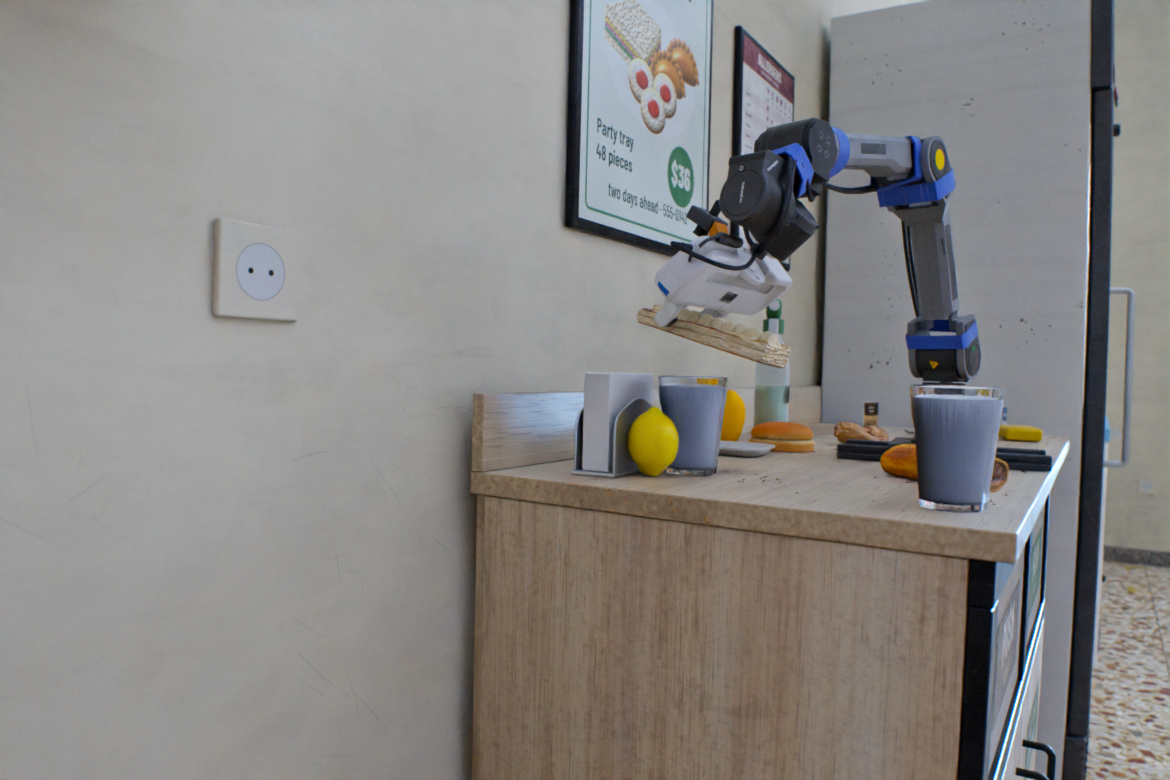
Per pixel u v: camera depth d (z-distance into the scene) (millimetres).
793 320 1969
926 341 1161
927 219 1113
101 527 621
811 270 2075
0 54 548
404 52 871
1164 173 4512
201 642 695
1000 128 1866
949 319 1146
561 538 884
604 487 852
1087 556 1780
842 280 2064
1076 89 1781
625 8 1228
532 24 1060
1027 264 1839
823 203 2144
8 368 562
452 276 949
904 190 1081
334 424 811
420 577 921
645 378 1006
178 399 671
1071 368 1793
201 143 680
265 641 750
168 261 660
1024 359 1844
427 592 931
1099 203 1763
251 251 714
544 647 896
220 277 690
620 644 845
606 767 855
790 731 749
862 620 714
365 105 829
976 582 665
